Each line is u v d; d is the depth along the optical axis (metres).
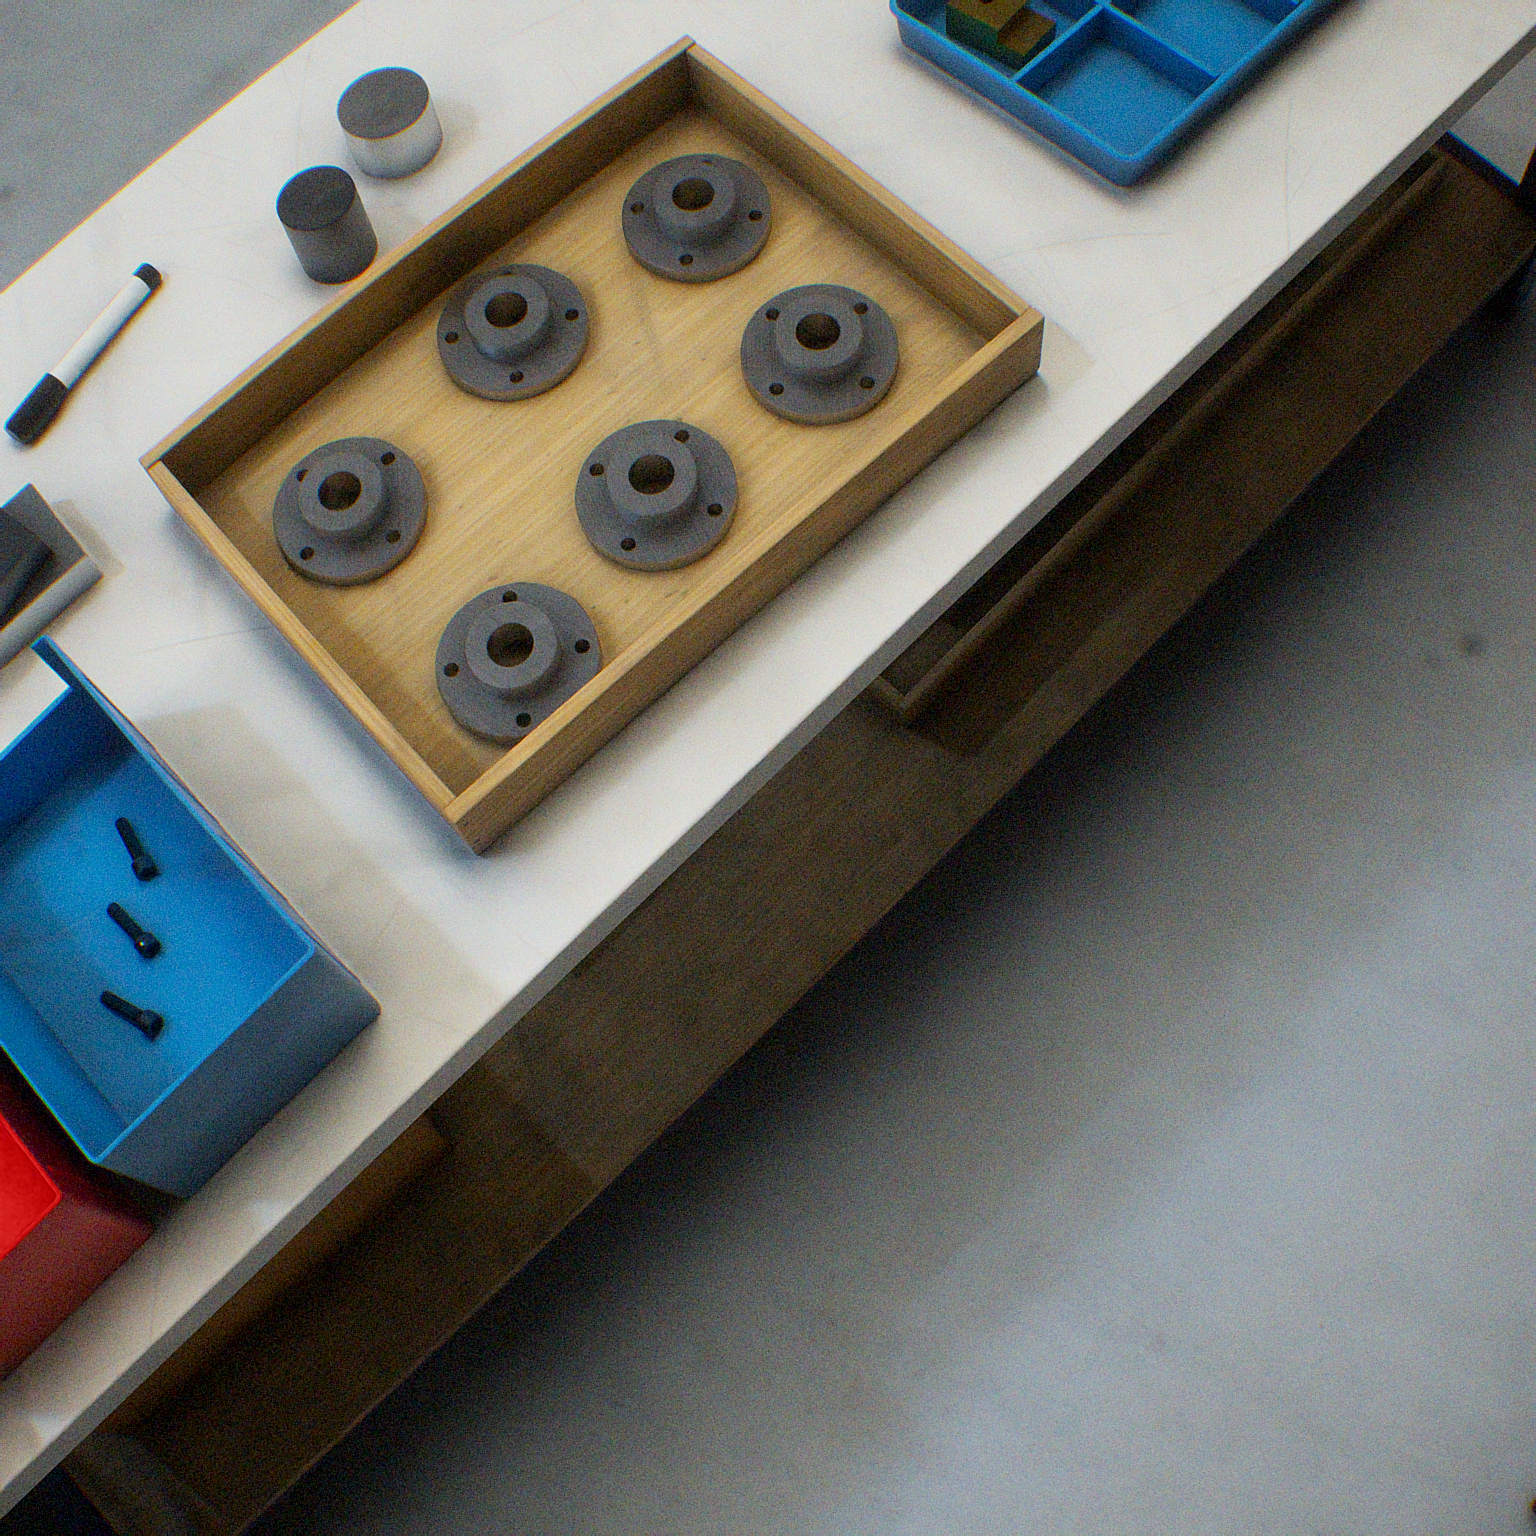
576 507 1.056
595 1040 1.650
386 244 1.146
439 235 1.079
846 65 1.169
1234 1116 1.786
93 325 1.126
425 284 1.105
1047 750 1.724
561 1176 1.613
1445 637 1.930
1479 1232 1.729
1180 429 1.749
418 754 0.970
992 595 1.755
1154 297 1.096
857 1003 1.849
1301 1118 1.780
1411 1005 1.807
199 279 1.150
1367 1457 1.667
